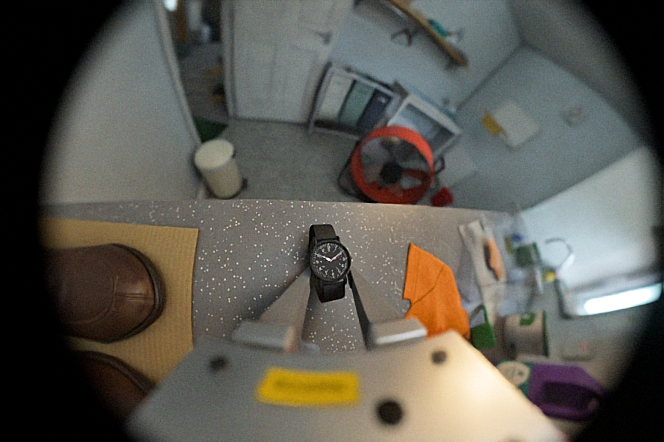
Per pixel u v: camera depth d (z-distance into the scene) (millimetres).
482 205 1600
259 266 136
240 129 1186
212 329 88
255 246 142
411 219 265
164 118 315
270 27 587
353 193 1387
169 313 71
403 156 1066
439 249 268
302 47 811
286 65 922
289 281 143
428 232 272
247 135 1196
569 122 546
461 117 1715
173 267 89
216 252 120
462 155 1736
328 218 195
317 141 1550
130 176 215
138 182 254
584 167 510
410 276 208
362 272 183
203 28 1255
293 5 487
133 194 236
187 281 93
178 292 84
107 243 50
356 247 194
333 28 714
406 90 1211
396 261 212
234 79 852
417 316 182
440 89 1453
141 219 83
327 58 953
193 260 103
